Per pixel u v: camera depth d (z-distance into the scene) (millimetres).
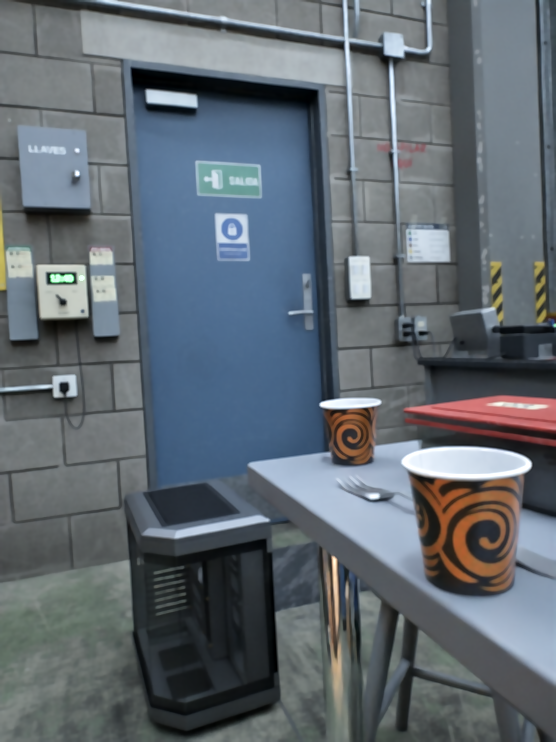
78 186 2026
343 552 348
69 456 2112
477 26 2493
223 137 2400
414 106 2615
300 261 2539
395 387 2616
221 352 2417
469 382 2104
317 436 2587
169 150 2320
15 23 2016
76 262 2105
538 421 362
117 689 1357
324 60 2444
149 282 2302
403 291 2615
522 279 2599
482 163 2521
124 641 1579
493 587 250
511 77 2551
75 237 2101
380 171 2558
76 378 2113
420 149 2633
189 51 2235
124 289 2168
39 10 2042
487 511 243
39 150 1978
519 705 206
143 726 1218
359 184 2523
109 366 2155
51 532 2094
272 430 2508
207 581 1356
